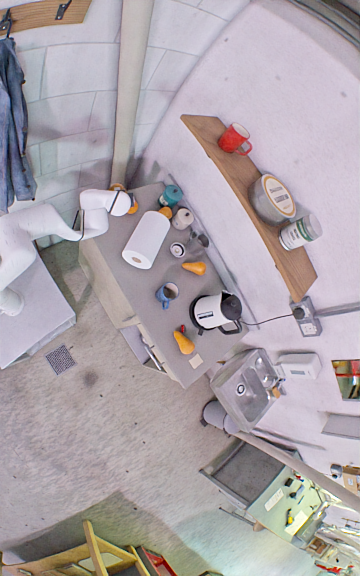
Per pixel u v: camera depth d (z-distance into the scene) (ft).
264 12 0.904
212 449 6.170
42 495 3.419
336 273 2.310
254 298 3.633
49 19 0.503
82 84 1.618
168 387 6.029
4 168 1.604
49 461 3.935
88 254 4.050
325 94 1.310
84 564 2.255
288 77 1.443
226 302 2.968
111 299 4.222
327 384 3.114
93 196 1.804
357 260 2.021
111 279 3.550
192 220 3.592
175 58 1.788
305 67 1.231
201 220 3.694
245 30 1.253
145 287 3.243
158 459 5.321
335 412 3.173
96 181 3.929
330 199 1.960
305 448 4.415
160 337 3.187
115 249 3.141
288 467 4.355
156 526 4.500
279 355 3.776
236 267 3.617
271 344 3.816
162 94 2.453
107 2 0.600
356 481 2.761
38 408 4.259
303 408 3.859
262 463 4.998
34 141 2.026
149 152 3.747
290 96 1.590
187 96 2.472
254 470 4.886
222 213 3.272
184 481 5.448
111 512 4.127
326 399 3.252
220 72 1.906
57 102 1.672
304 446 4.412
